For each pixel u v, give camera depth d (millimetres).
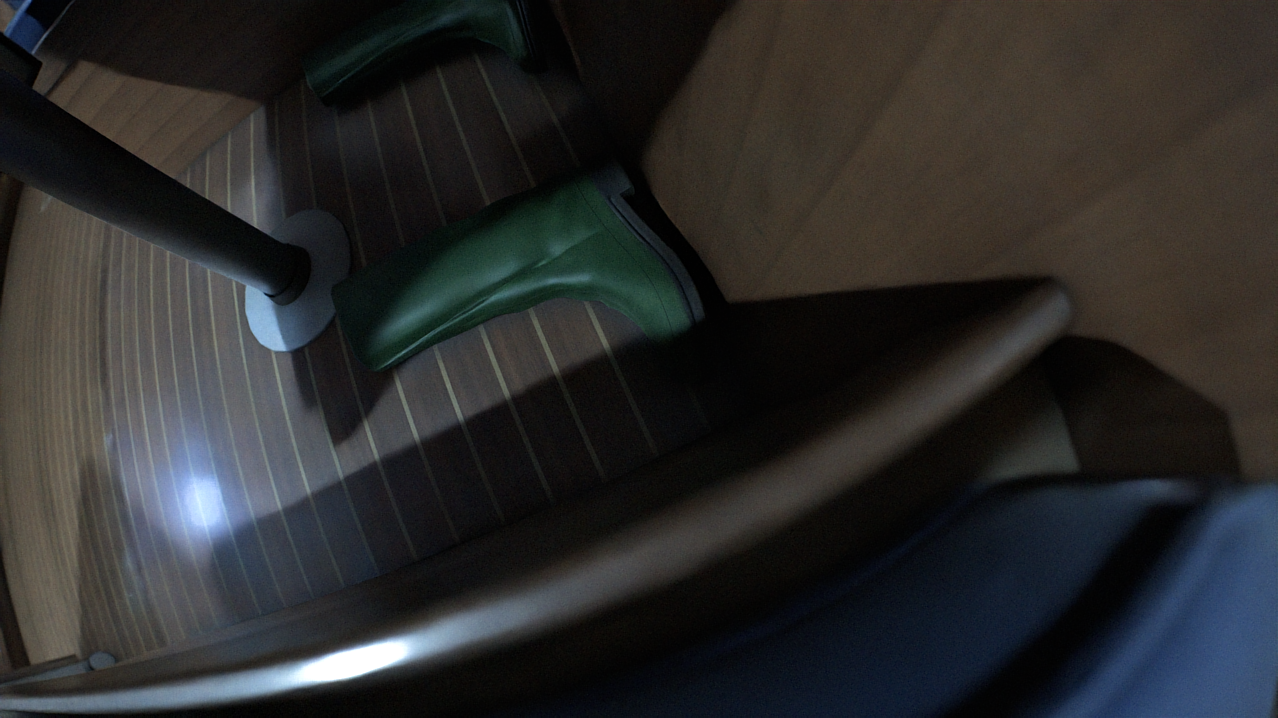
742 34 184
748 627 89
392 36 544
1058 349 99
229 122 613
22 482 538
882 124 135
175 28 390
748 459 97
